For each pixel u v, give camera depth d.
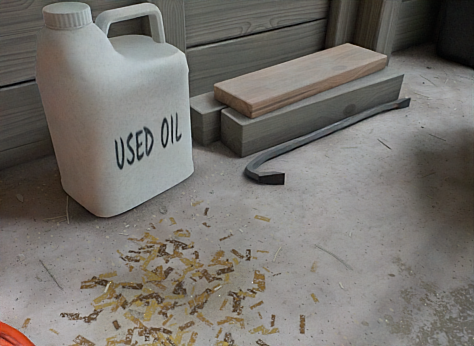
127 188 0.820
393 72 1.230
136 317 0.652
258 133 1.008
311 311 0.667
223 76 1.203
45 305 0.669
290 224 0.829
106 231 0.805
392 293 0.699
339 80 1.136
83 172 0.783
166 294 0.688
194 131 1.066
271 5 1.191
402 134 1.123
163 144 0.841
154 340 0.621
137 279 0.713
